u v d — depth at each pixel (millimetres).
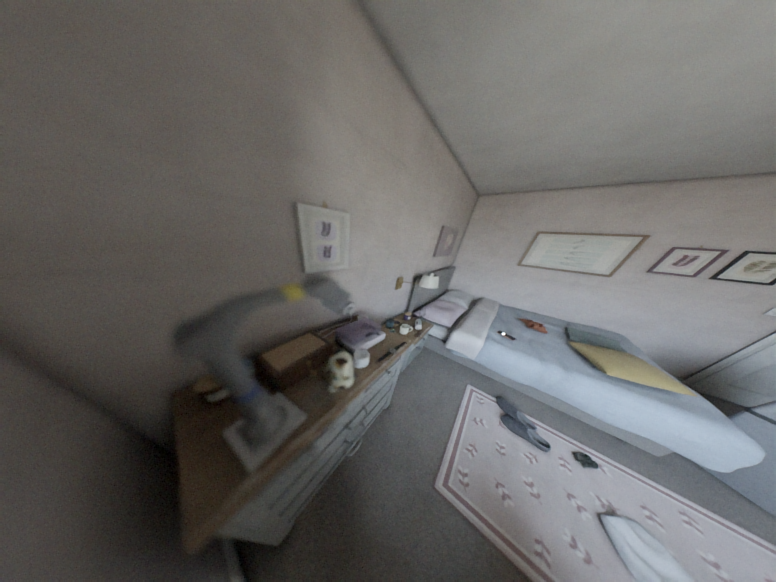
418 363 1713
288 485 514
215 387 473
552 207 1822
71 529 267
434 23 509
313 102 495
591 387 1051
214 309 246
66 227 303
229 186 436
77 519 280
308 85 470
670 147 973
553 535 738
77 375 380
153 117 321
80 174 293
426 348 1965
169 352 486
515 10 467
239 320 262
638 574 655
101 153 299
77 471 314
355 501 790
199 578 445
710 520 819
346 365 541
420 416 1197
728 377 1511
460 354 1538
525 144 1056
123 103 295
